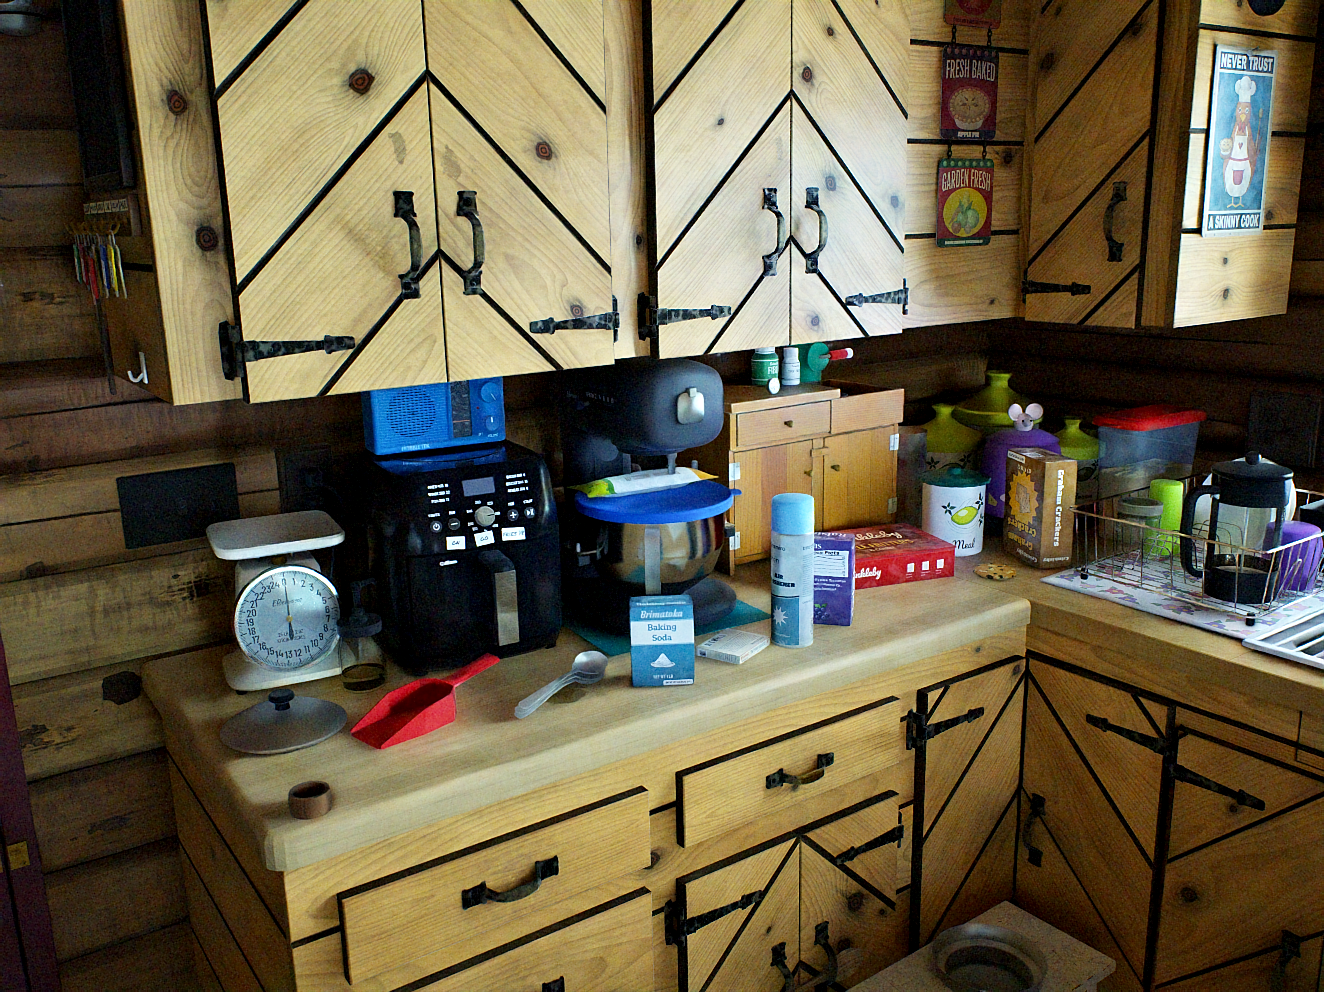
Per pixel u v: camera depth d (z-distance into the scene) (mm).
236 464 1744
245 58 1287
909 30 1844
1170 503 2008
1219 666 1637
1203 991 1744
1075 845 1900
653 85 1593
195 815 1638
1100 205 1954
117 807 1737
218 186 1316
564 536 2104
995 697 1890
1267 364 2153
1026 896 2005
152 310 1347
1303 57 1972
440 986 1371
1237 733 1657
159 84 1262
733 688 1570
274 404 1761
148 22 1244
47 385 1576
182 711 1541
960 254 2042
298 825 1240
